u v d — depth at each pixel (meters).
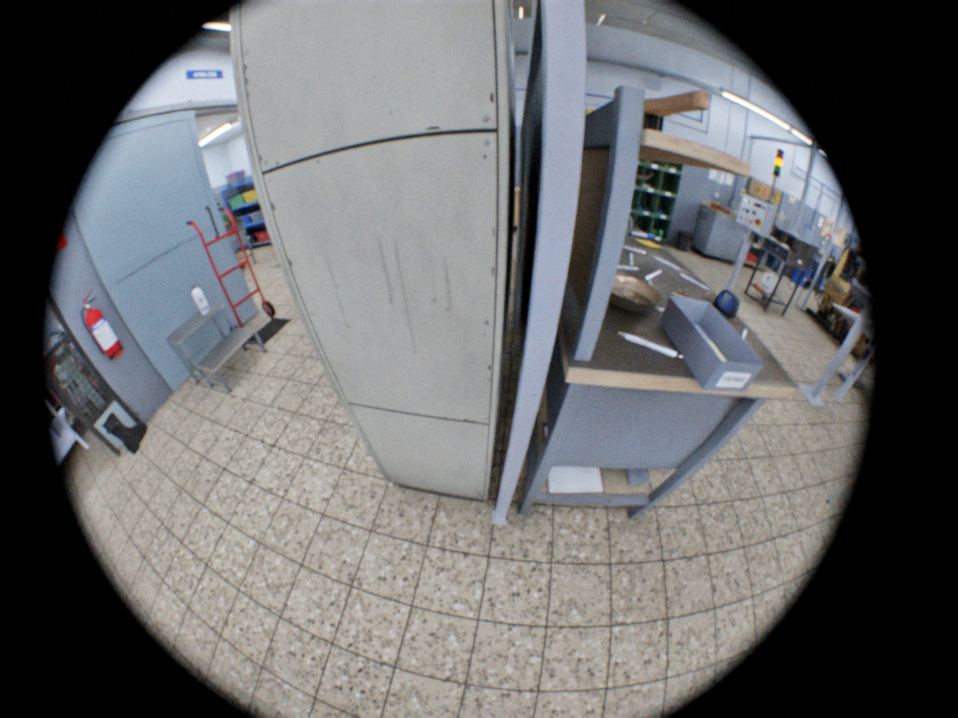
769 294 2.235
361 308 0.503
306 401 1.557
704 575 0.658
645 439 0.633
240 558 0.810
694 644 0.456
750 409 0.438
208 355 1.597
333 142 0.307
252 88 0.241
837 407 1.015
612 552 0.842
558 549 0.889
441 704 0.464
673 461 0.683
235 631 0.554
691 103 0.180
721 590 0.580
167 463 1.123
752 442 1.067
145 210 1.105
